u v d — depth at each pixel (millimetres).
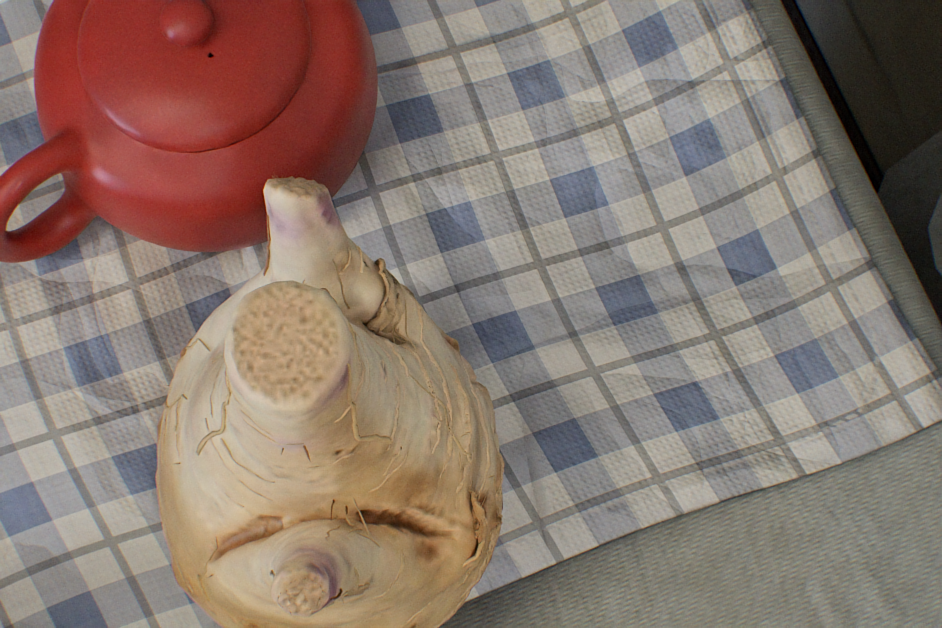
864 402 678
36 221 684
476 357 685
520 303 689
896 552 667
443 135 704
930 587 664
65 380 686
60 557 671
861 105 1533
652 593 665
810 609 663
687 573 667
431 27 714
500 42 712
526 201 698
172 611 666
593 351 684
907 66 1415
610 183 699
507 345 686
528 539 669
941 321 927
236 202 652
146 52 647
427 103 707
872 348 682
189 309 691
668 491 672
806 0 1560
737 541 669
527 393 681
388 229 697
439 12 716
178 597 667
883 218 702
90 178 656
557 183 699
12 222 700
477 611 665
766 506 672
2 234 658
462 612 665
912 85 1419
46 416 683
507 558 668
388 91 709
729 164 699
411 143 704
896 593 664
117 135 650
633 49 710
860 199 699
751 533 670
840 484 673
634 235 694
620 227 695
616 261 692
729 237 693
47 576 670
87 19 655
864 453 674
